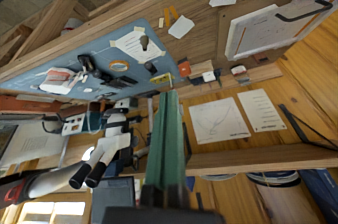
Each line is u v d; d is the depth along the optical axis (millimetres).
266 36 349
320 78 580
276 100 603
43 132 823
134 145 450
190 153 626
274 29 323
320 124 508
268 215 449
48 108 597
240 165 390
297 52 671
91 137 903
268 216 448
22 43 579
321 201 377
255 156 442
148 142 637
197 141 645
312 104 550
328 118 510
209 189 541
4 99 465
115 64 408
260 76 665
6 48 554
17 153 692
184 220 60
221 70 625
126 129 434
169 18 274
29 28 985
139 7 238
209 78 496
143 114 847
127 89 663
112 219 72
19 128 711
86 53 332
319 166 330
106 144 389
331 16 694
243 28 281
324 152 373
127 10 240
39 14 904
